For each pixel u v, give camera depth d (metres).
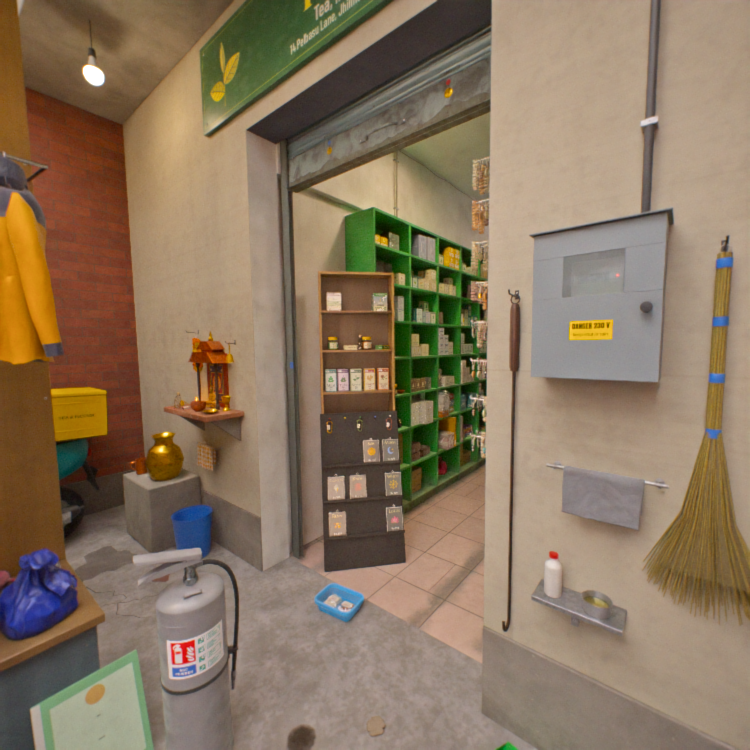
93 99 2.881
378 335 2.635
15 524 1.443
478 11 1.374
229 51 2.093
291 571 2.321
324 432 2.447
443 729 1.356
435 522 2.945
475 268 1.675
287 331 2.354
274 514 2.374
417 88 1.679
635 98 0.995
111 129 3.156
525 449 1.247
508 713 1.343
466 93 1.530
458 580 2.215
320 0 1.635
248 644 1.754
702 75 0.910
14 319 1.067
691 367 0.963
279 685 1.539
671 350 0.986
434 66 1.608
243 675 1.588
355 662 1.647
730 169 0.891
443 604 2.012
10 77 1.377
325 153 2.056
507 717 1.346
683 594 0.982
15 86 1.389
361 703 1.458
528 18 1.144
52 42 2.342
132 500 2.692
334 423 2.468
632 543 1.074
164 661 1.155
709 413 0.918
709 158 0.913
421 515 3.069
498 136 1.227
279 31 1.818
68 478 3.038
